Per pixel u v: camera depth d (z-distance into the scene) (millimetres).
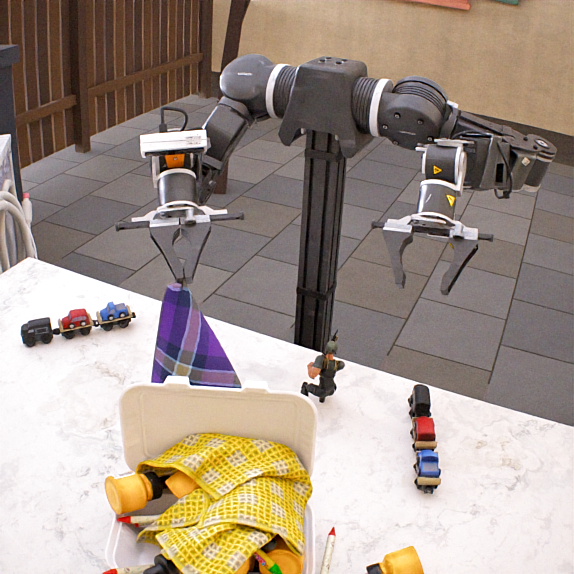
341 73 1033
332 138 1122
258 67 1125
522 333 2617
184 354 896
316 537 799
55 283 1306
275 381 1076
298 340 1360
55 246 3078
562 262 3204
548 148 1015
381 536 803
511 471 908
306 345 1357
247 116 1138
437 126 1024
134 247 3102
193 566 634
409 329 2610
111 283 2803
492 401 2232
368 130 1083
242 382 1069
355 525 818
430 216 908
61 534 764
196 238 874
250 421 794
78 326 1136
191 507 733
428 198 910
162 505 800
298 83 1073
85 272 2874
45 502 809
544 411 2186
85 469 872
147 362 1100
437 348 2504
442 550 781
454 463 923
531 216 3701
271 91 1105
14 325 1166
